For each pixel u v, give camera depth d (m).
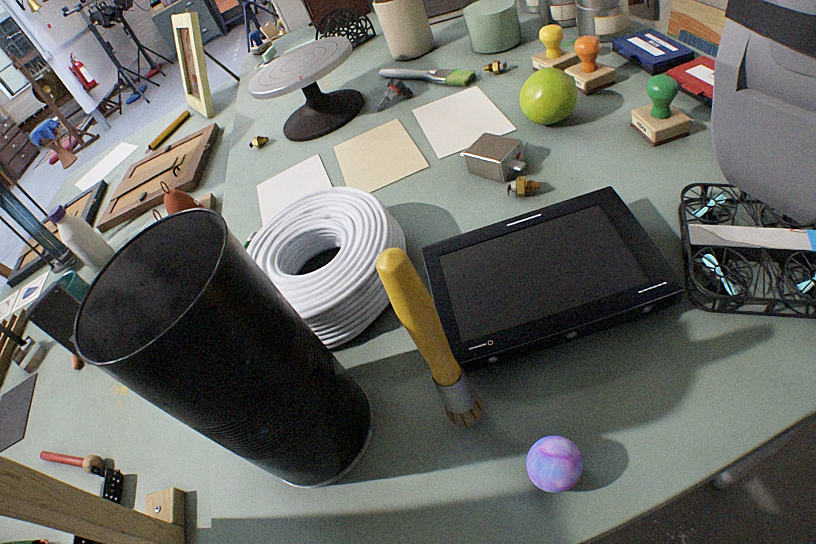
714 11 1.142
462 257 0.374
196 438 0.430
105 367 0.177
